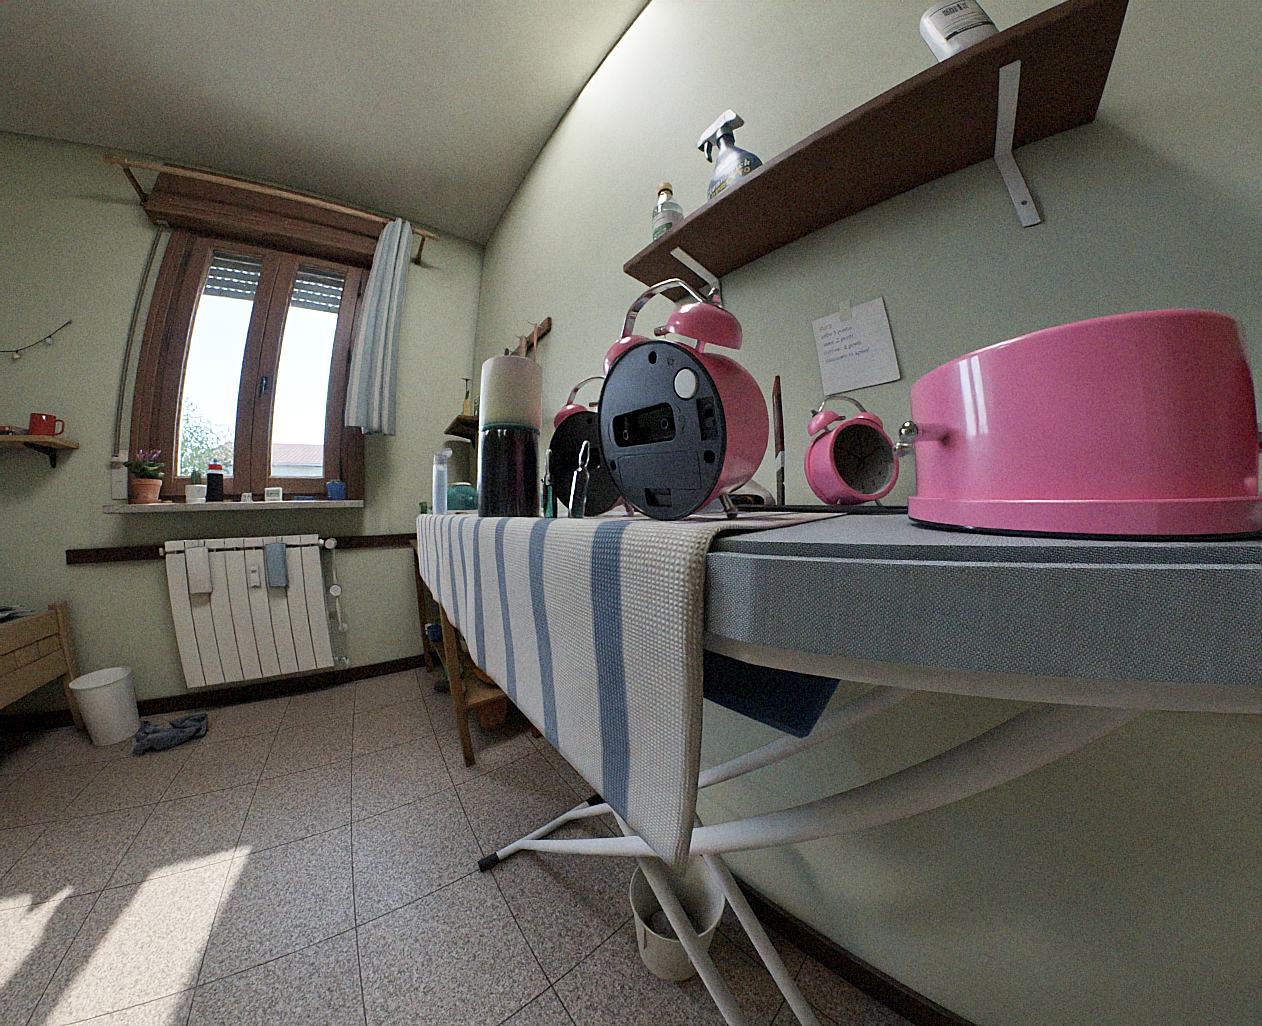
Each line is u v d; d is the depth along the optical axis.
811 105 0.321
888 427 0.333
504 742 1.020
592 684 0.107
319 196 1.081
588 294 0.818
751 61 0.371
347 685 1.256
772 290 0.433
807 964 0.313
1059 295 0.177
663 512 0.156
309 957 0.267
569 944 0.389
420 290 1.512
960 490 0.061
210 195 0.715
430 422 1.609
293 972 0.234
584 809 0.628
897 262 0.295
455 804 0.718
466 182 1.252
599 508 0.257
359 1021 0.202
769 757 0.296
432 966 0.315
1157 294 0.111
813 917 0.347
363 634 1.365
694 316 0.117
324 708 1.050
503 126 0.985
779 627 0.060
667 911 0.255
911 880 0.258
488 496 0.254
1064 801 0.161
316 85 0.612
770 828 0.152
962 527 0.059
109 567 0.647
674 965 0.315
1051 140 0.137
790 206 0.329
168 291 0.724
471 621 0.222
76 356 0.520
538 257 1.081
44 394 0.453
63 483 0.527
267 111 0.624
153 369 0.733
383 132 0.888
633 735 0.093
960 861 0.222
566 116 0.943
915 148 0.208
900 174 0.244
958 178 0.218
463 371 1.718
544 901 0.475
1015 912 0.159
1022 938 0.142
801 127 0.342
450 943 0.363
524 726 1.123
